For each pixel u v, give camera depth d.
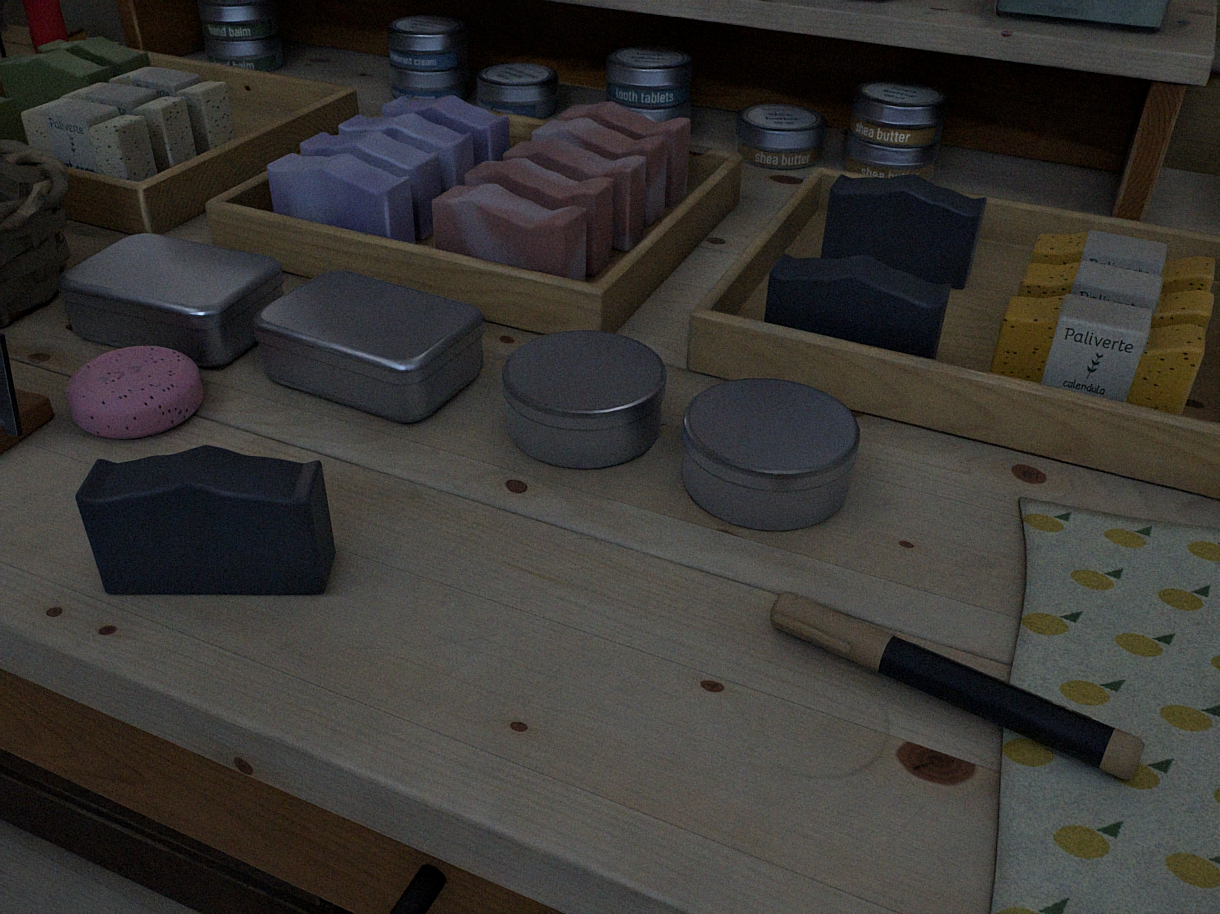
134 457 0.525
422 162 0.686
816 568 0.468
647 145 0.703
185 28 1.052
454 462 0.526
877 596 0.455
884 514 0.499
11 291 0.616
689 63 0.861
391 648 0.426
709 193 0.722
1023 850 0.354
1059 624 0.438
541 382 0.523
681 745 0.390
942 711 0.405
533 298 0.617
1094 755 0.372
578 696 0.408
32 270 0.623
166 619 0.437
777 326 0.566
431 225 0.713
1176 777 0.379
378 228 0.664
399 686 0.410
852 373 0.557
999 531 0.491
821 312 0.569
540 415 0.509
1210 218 0.781
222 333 0.581
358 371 0.540
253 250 0.688
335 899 0.494
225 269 0.606
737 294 0.627
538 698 0.407
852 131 0.821
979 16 0.730
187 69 0.930
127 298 0.580
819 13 0.742
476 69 1.033
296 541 0.432
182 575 0.441
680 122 0.740
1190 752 0.388
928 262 0.663
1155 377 0.515
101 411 0.524
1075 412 0.518
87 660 0.420
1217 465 0.503
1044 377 0.537
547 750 0.387
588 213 0.647
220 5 0.980
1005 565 0.472
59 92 0.837
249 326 0.600
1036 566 0.465
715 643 0.431
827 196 0.753
